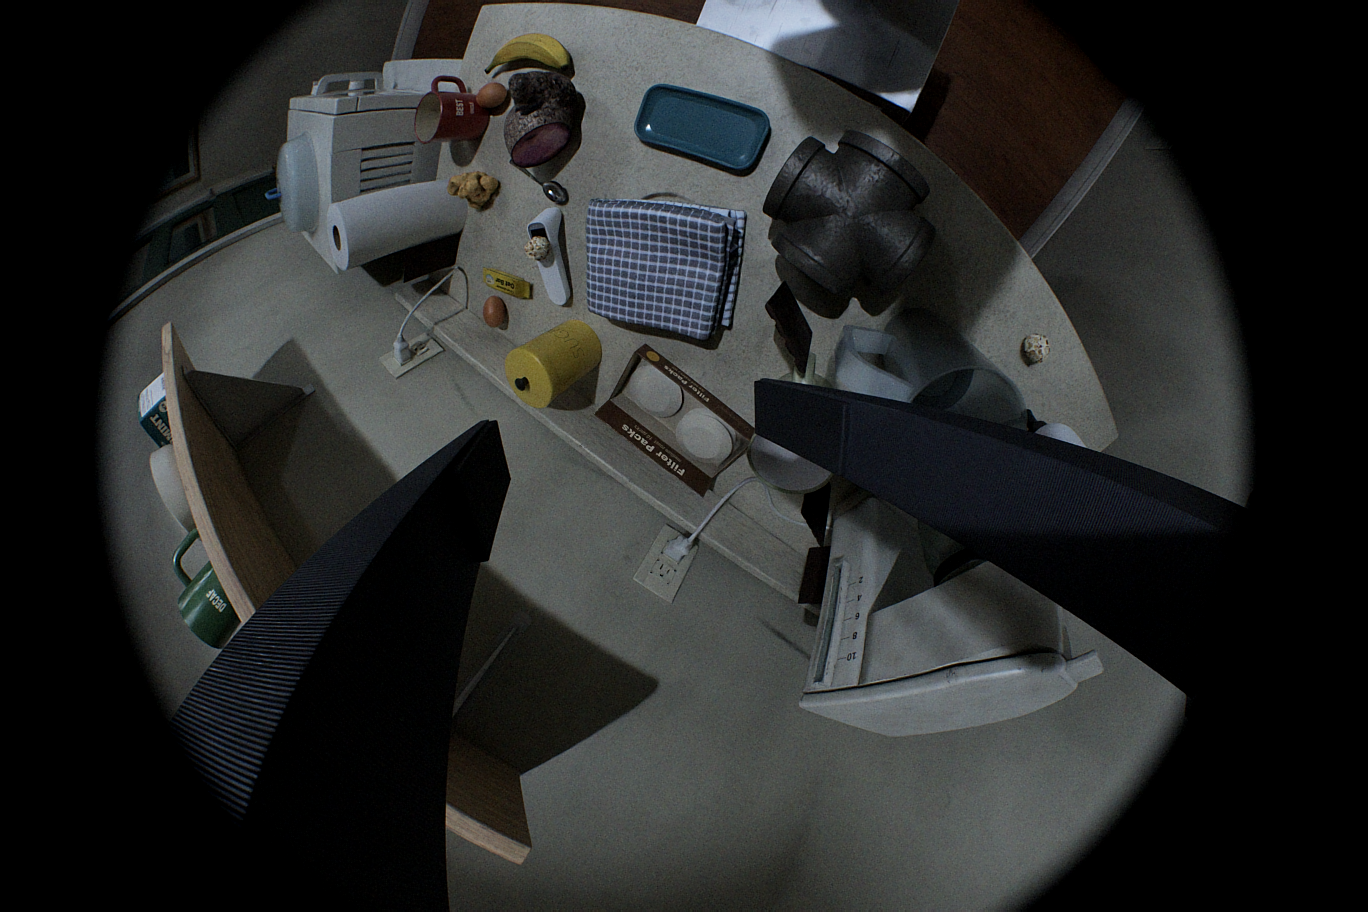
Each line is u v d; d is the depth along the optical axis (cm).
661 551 51.7
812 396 6.4
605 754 30.5
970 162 55.4
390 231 32.5
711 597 51.1
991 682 13.2
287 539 24.5
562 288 43.9
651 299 35.7
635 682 38.3
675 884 19.8
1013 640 12.7
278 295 37.3
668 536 53.8
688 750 34.5
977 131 47.1
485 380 54.9
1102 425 21.4
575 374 46.8
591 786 27.1
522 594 39.0
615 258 33.8
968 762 20.1
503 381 52.4
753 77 20.7
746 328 39.9
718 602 51.1
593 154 32.1
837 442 5.9
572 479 52.5
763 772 35.2
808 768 37.4
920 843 15.2
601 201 31.5
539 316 51.8
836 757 38.4
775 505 55.6
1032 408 27.1
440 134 27.2
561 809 23.6
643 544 51.6
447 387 50.3
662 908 16.5
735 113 23.8
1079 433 24.2
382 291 53.4
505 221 42.5
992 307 24.5
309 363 37.1
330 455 33.6
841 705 23.4
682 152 29.0
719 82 22.2
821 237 23.2
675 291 34.3
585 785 26.9
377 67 63.1
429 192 35.4
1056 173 38.4
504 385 52.2
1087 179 28.2
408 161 36.1
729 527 56.5
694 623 47.2
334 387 38.4
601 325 48.3
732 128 25.1
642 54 21.6
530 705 30.9
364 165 28.4
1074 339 19.9
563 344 44.2
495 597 37.0
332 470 32.9
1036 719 16.2
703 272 32.1
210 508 9.8
